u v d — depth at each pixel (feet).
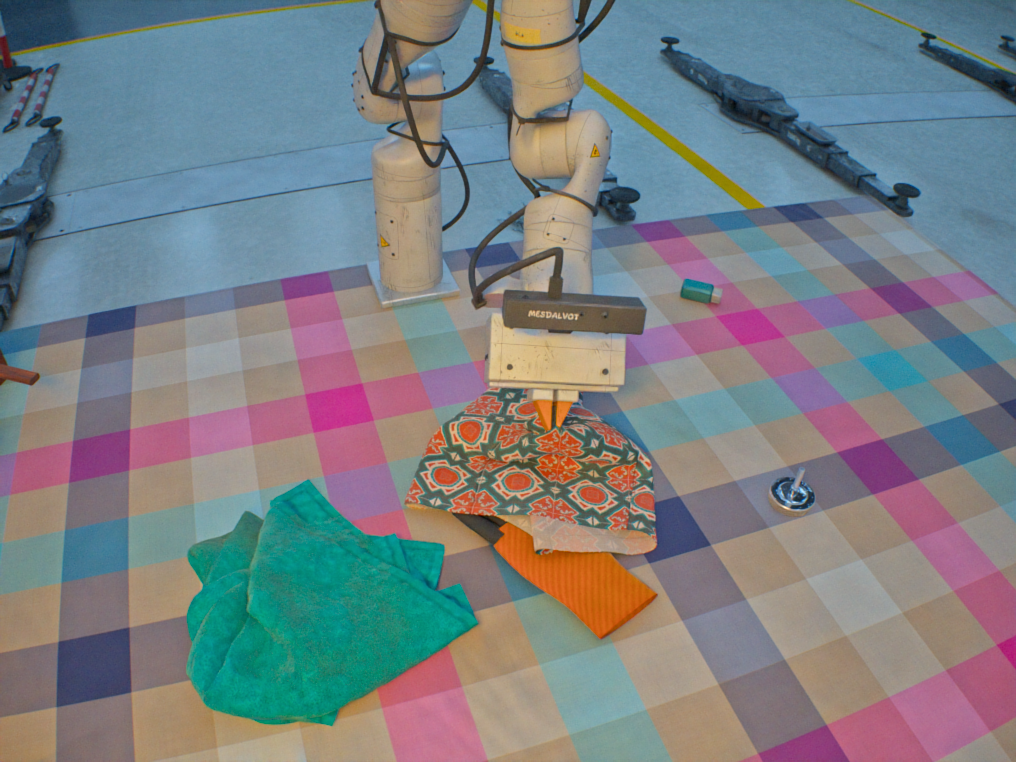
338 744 2.054
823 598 2.444
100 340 3.401
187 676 2.184
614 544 2.559
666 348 3.432
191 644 2.267
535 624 2.369
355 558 2.458
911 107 14.767
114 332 3.447
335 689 2.075
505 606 2.417
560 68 2.304
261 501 2.713
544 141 2.541
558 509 2.613
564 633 2.346
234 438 2.948
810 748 2.054
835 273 3.966
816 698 2.173
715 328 3.557
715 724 2.118
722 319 3.613
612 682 2.221
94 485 2.738
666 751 2.058
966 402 3.203
